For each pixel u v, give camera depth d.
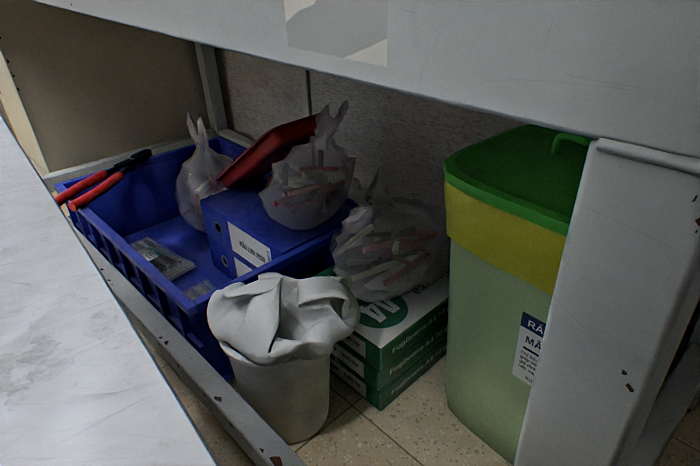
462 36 0.175
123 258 0.909
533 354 0.583
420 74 0.195
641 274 0.162
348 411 0.788
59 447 0.191
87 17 1.258
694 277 0.153
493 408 0.684
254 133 1.531
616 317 0.174
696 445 0.727
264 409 0.692
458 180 0.560
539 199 0.510
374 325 0.758
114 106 1.377
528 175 0.550
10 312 0.260
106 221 1.198
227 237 1.003
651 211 0.152
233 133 1.531
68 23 1.235
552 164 0.569
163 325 0.782
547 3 0.151
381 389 0.767
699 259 0.149
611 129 0.151
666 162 0.142
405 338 0.754
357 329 0.752
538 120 0.167
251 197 1.038
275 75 1.334
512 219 0.518
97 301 0.266
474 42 0.173
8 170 0.419
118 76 1.357
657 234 0.153
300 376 0.661
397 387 0.795
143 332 0.808
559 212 0.488
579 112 0.156
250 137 1.558
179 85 1.482
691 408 0.765
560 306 0.189
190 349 0.735
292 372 0.650
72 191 1.030
